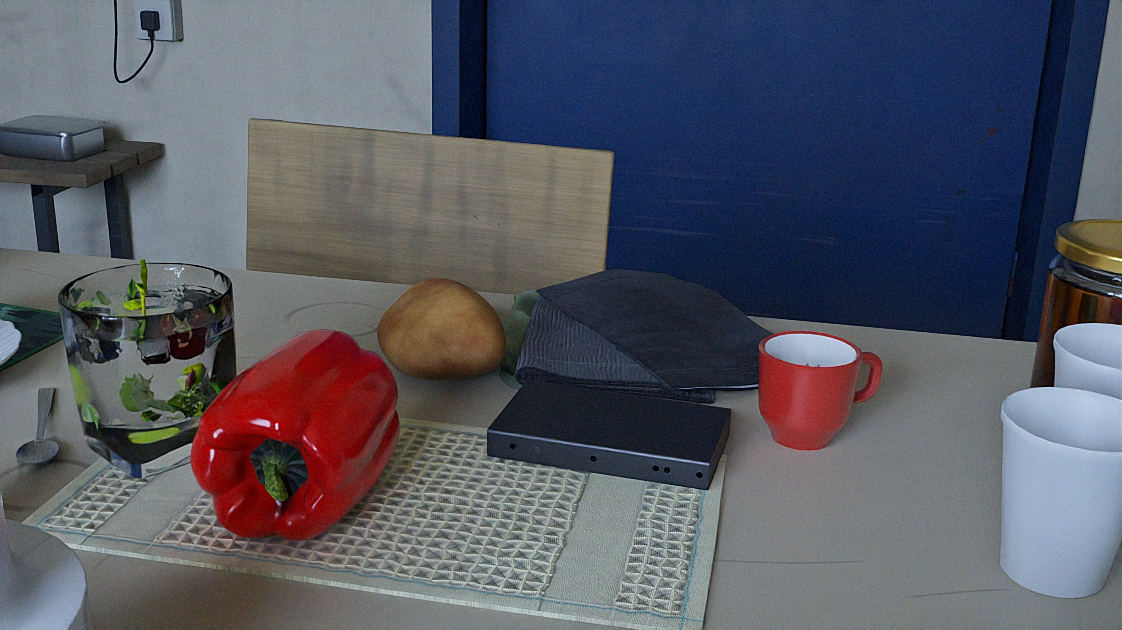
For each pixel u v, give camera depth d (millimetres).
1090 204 2404
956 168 2603
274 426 546
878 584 569
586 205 1253
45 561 411
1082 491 534
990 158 2583
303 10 2586
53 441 670
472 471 659
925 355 839
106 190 2753
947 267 2678
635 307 843
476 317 747
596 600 547
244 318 871
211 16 2630
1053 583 558
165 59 2684
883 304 2733
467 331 740
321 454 551
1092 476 529
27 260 980
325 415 561
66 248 2893
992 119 2555
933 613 548
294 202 1348
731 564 583
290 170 1342
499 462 669
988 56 2515
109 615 529
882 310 2738
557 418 682
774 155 2671
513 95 2739
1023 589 567
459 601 545
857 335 871
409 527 602
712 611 546
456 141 1281
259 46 2632
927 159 2609
